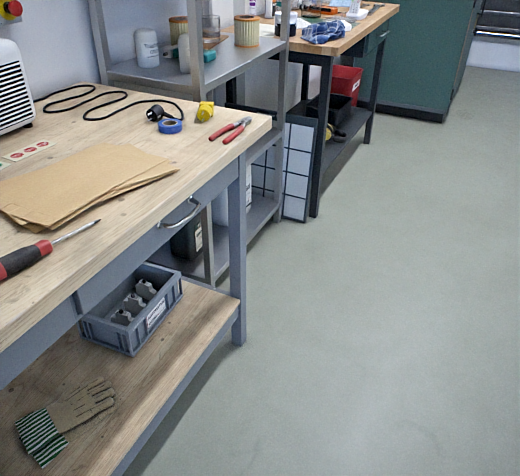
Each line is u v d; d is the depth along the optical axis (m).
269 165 2.472
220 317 1.610
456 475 1.428
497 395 1.663
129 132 1.248
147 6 1.798
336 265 2.245
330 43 2.072
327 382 1.697
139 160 1.086
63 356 1.464
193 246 2.032
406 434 1.535
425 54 3.452
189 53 1.571
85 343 1.508
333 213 2.621
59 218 0.869
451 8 3.235
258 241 2.395
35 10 1.377
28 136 1.219
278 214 2.505
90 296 0.922
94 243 0.843
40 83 1.457
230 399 1.633
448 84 3.489
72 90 1.517
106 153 1.117
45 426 1.244
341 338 1.869
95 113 1.356
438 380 1.711
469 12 3.202
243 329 1.792
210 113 1.307
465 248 2.371
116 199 0.968
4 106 1.164
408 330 1.909
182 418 1.571
